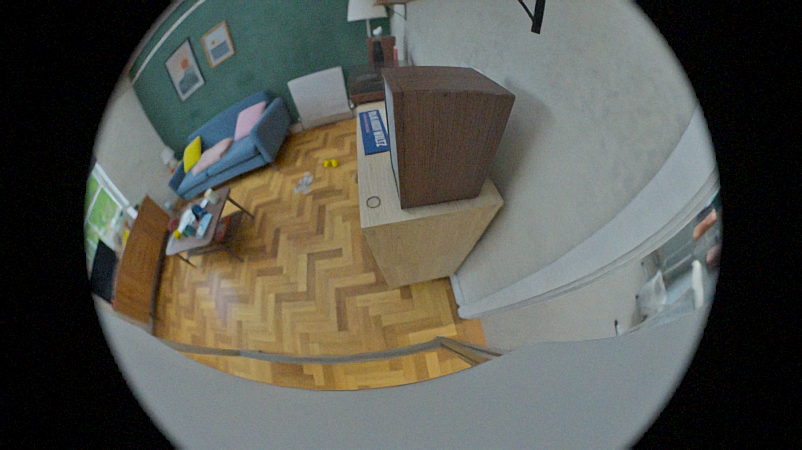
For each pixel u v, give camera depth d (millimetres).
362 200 457
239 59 1033
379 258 590
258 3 568
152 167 966
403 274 802
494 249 568
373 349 922
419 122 251
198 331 821
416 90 209
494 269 582
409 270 766
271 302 1049
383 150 549
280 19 872
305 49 1298
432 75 251
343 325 995
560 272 273
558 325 886
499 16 218
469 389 134
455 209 434
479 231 563
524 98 288
